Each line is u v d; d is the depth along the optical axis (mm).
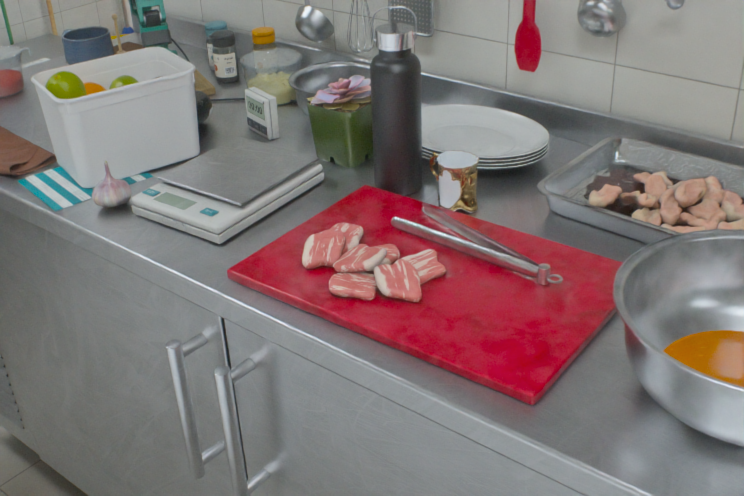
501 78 1572
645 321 989
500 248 1161
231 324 1184
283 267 1161
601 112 1459
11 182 1458
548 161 1445
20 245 1515
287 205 1347
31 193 1419
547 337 1007
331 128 1428
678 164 1365
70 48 1917
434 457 1023
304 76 1659
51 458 1868
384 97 1280
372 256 1122
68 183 1442
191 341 1228
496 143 1456
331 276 1137
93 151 1393
